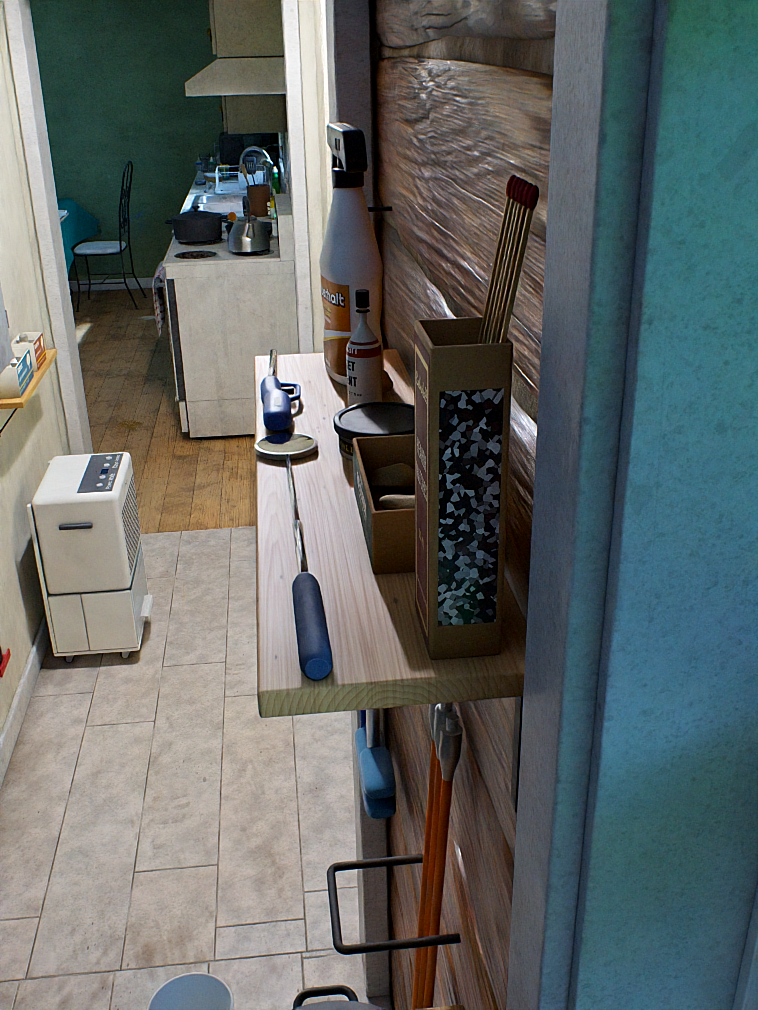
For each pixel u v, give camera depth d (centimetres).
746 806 55.1
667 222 41.0
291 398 105.5
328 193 322.0
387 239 135.0
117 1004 209.0
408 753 150.2
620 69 39.4
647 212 41.0
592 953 58.6
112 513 302.7
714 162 40.2
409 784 151.2
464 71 79.5
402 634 65.6
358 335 100.9
